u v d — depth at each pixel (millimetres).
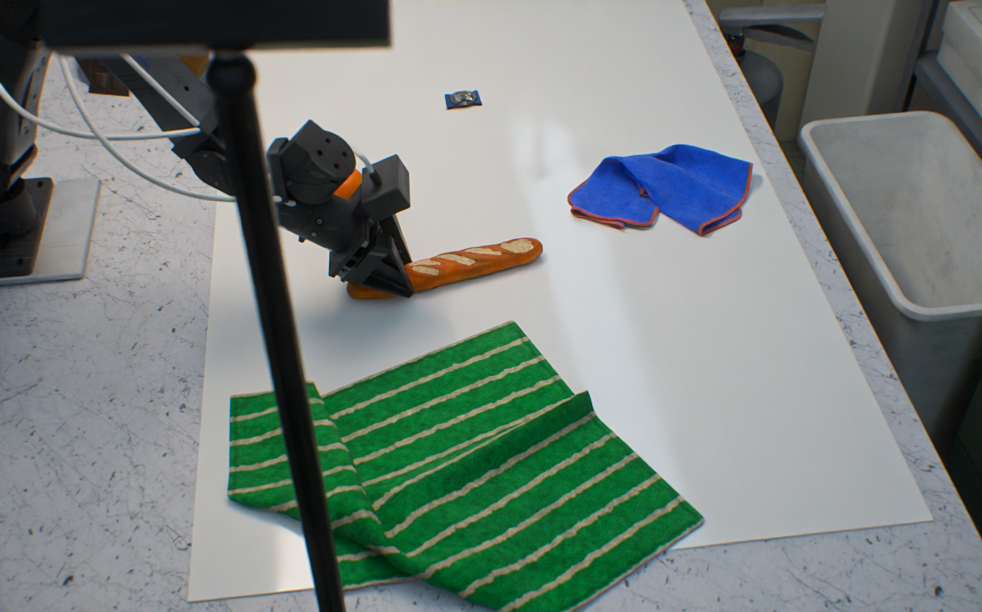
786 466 1217
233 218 1518
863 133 2100
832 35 2770
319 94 1725
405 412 1269
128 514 1181
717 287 1416
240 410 1273
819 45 2853
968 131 2216
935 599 1104
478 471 1198
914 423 1262
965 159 2019
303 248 1474
